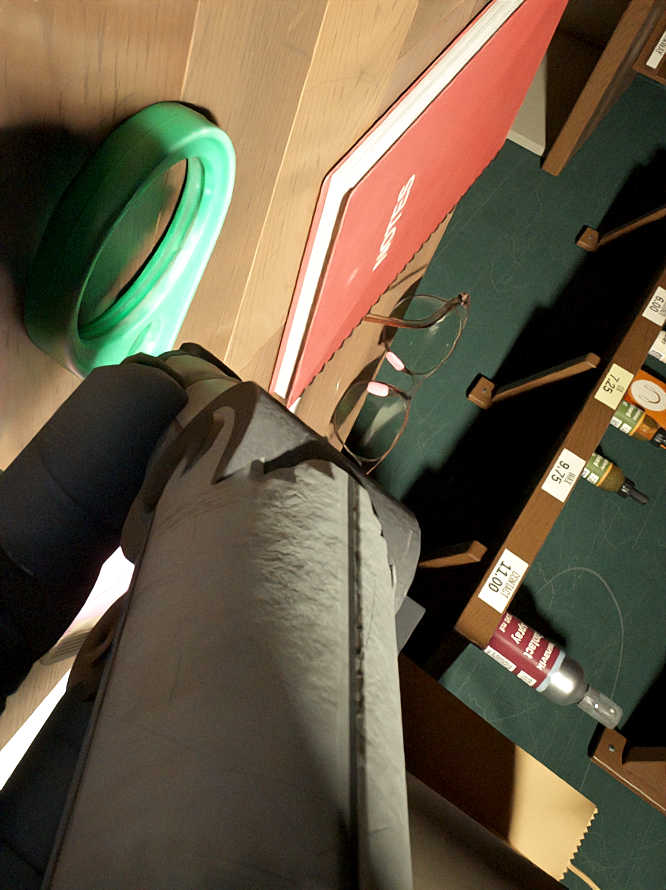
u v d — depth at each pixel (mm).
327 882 54
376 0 292
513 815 726
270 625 70
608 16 1923
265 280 356
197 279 254
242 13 223
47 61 170
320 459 92
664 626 1174
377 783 63
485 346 1432
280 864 54
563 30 1992
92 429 110
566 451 1101
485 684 1099
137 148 198
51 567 112
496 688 1097
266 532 79
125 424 110
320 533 80
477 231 1594
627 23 1503
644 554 1236
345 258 385
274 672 66
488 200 1649
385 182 371
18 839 109
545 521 1038
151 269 249
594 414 1142
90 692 116
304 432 93
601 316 1503
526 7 410
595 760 1048
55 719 117
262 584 74
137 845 56
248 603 72
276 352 432
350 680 68
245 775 59
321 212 360
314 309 400
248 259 325
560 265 1566
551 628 1153
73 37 173
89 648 124
